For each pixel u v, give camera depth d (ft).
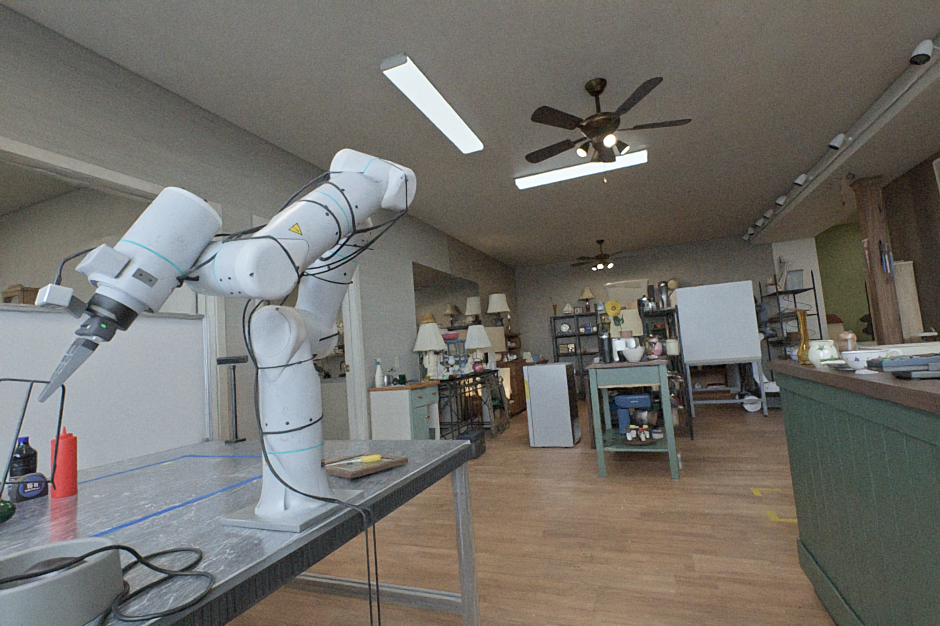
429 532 8.768
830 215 19.583
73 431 5.174
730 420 17.480
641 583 6.333
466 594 4.942
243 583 2.161
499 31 7.675
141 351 5.958
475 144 11.349
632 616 5.594
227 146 9.667
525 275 30.009
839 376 3.828
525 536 8.225
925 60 8.646
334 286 3.321
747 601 5.715
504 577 6.804
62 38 6.995
